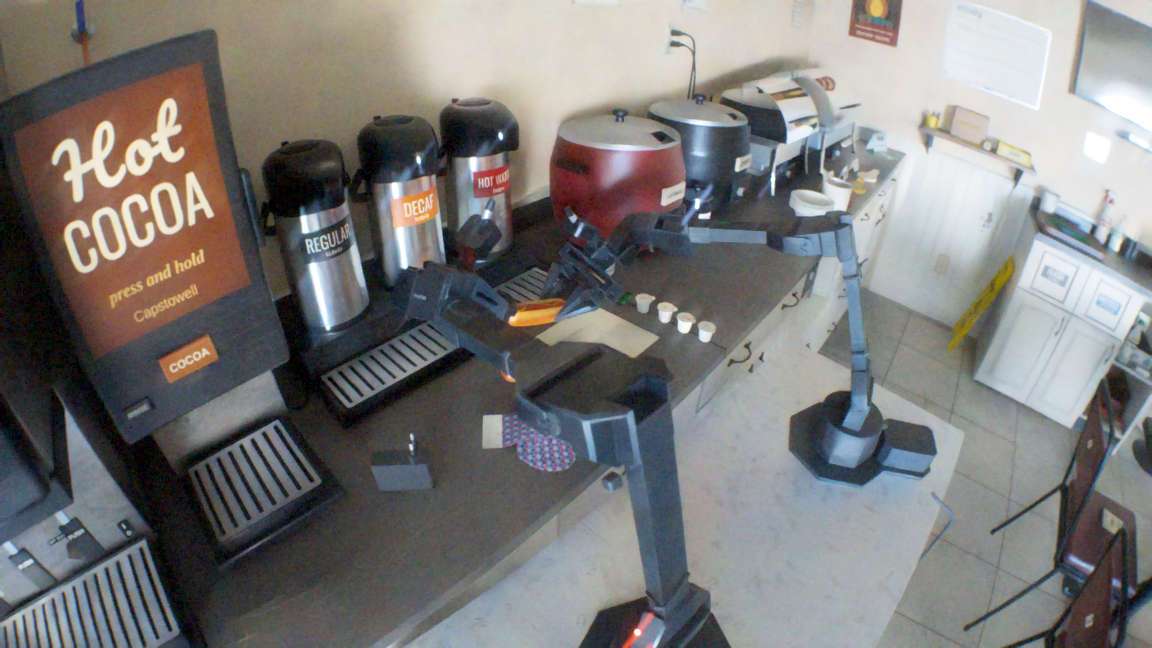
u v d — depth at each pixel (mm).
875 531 710
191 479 615
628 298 1126
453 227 1057
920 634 1185
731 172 1440
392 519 659
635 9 1434
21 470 231
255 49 748
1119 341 1495
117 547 468
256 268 460
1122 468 1524
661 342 1007
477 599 646
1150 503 1291
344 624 519
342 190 721
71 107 264
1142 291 1327
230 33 699
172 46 313
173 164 357
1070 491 1072
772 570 674
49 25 440
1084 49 1413
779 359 1096
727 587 657
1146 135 1339
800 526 736
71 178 286
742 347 1186
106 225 326
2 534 234
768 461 856
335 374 855
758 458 863
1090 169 1679
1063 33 1509
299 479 639
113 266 343
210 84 355
